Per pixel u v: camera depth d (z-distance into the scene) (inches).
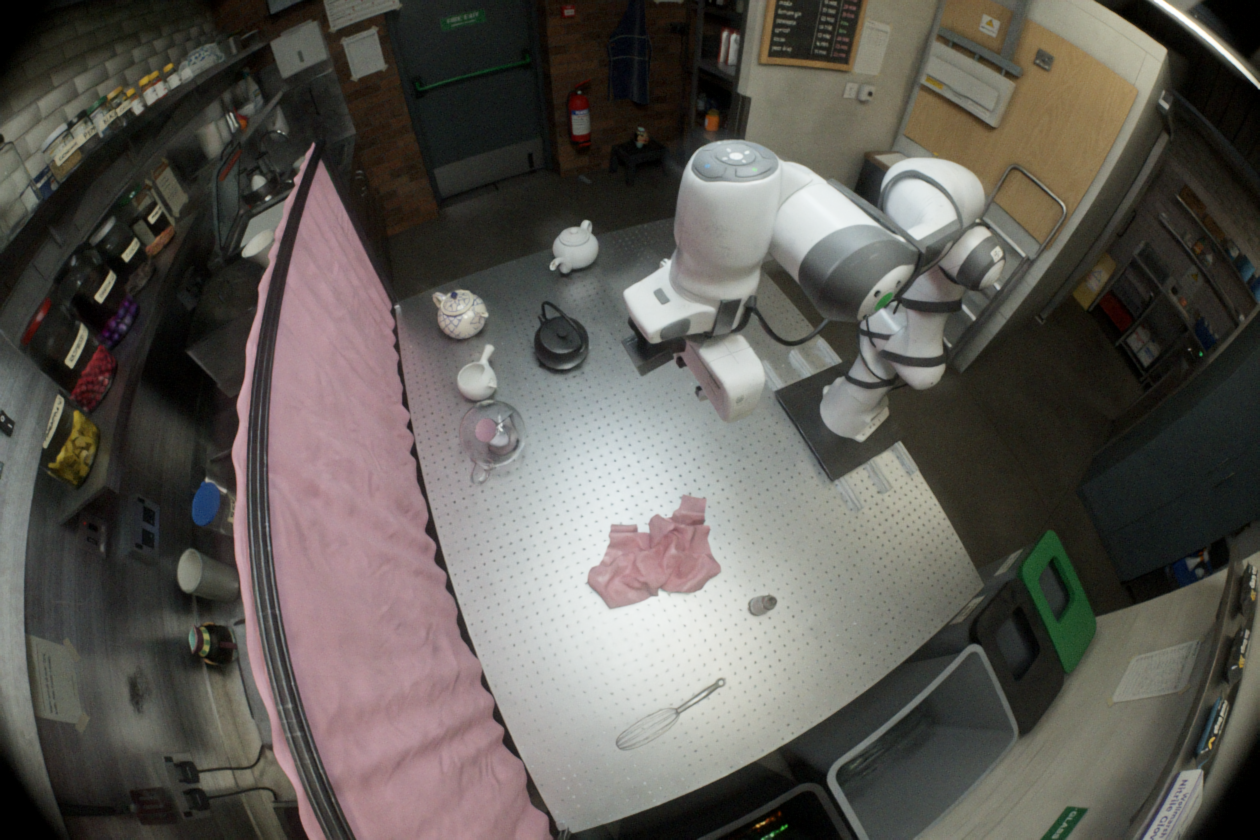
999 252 17.94
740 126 60.53
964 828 20.73
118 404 17.16
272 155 72.06
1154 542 44.08
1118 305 98.65
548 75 94.65
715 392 18.95
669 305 16.13
